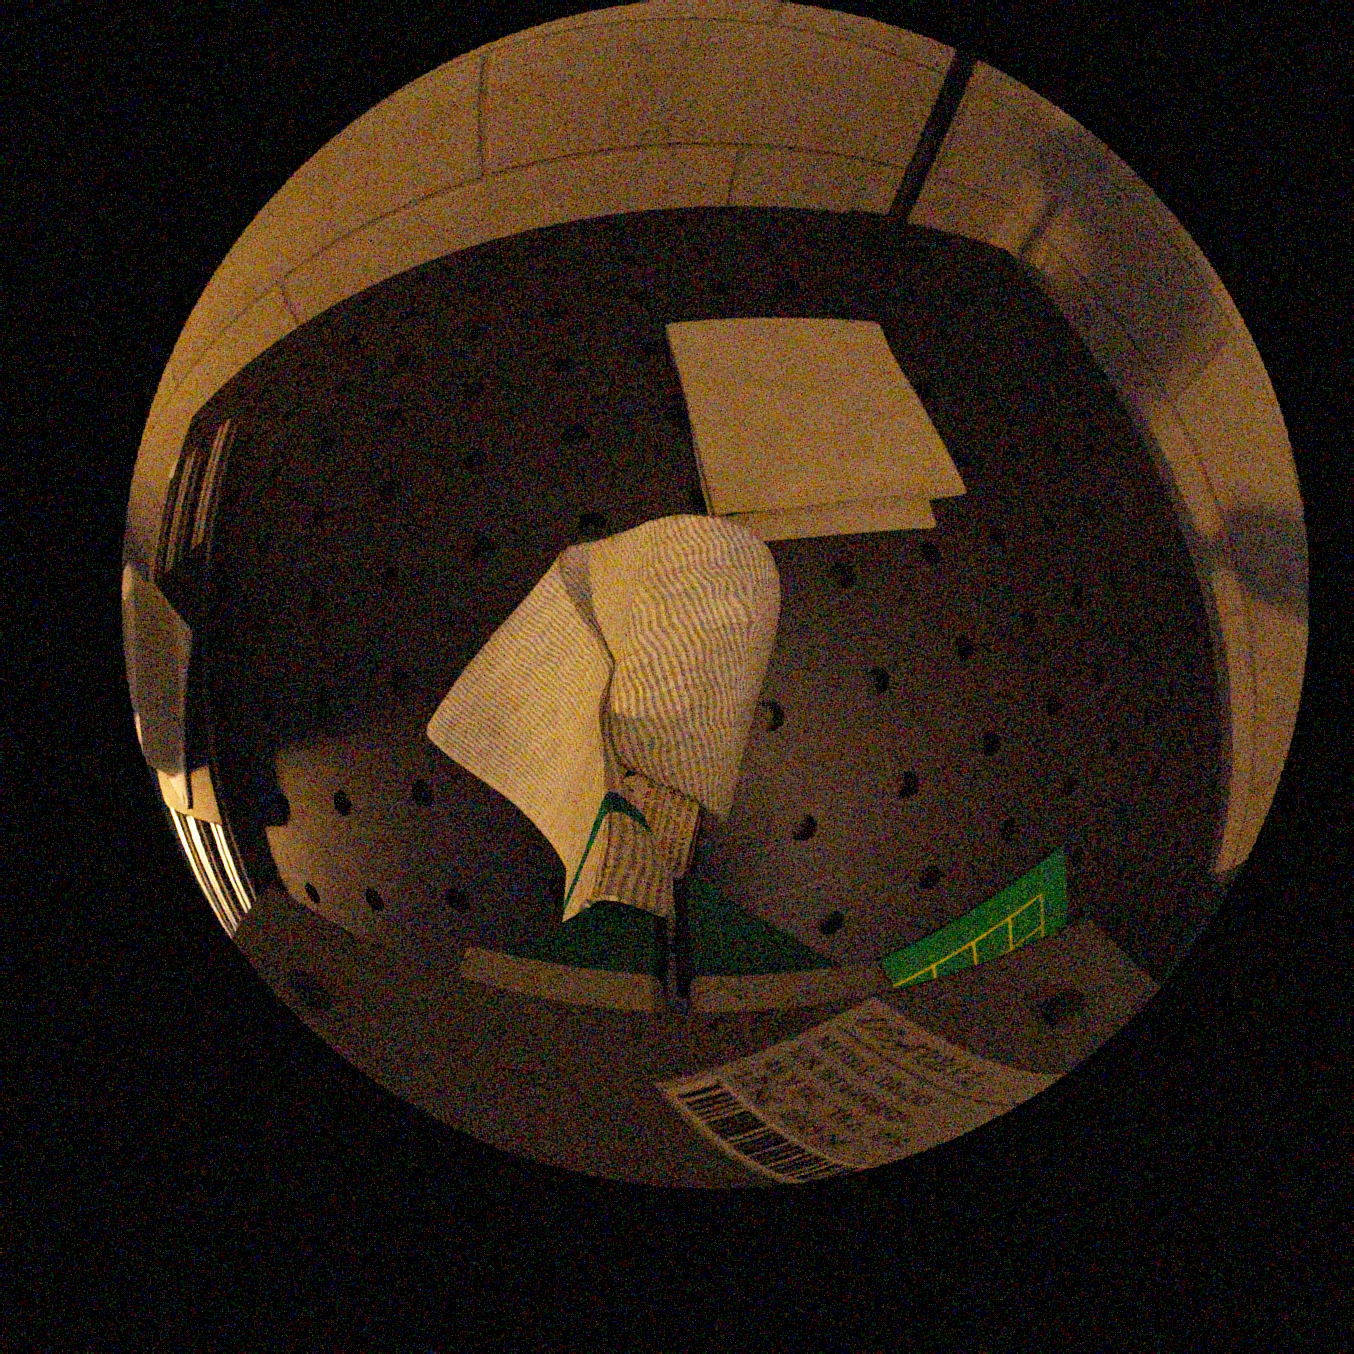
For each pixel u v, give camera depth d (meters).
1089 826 0.212
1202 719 0.247
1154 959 0.165
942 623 0.237
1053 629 0.246
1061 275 0.422
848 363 0.277
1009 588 0.249
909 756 0.215
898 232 0.337
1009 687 0.232
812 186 0.419
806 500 0.243
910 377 0.287
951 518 0.257
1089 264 0.360
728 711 0.139
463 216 0.334
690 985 0.055
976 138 0.306
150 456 0.205
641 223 0.312
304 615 0.197
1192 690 0.253
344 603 0.203
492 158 0.276
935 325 0.312
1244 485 0.241
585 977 0.053
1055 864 0.201
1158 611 0.267
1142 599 0.267
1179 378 0.303
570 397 0.251
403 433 0.234
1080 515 0.277
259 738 0.170
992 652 0.236
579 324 0.269
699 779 0.129
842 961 0.181
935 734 0.220
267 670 0.183
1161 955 0.164
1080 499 0.282
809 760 0.210
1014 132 0.266
